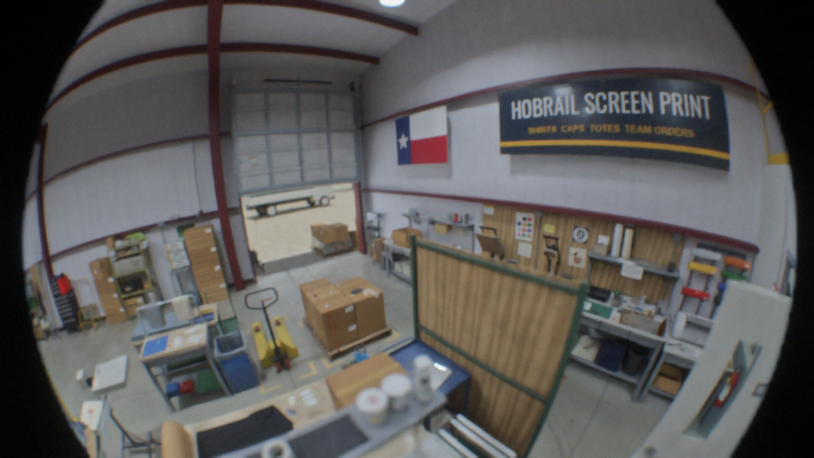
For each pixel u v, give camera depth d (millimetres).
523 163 3425
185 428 1095
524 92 2928
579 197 2886
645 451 737
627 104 1980
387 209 6493
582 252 2959
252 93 4642
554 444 1739
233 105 4428
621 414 1803
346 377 1466
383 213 6684
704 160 1440
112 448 830
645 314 2091
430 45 4177
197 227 4349
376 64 5513
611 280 2683
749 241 1148
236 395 2382
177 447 809
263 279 5815
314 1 2983
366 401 946
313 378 2820
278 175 5471
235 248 5311
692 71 1224
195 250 4201
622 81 1933
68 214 2307
